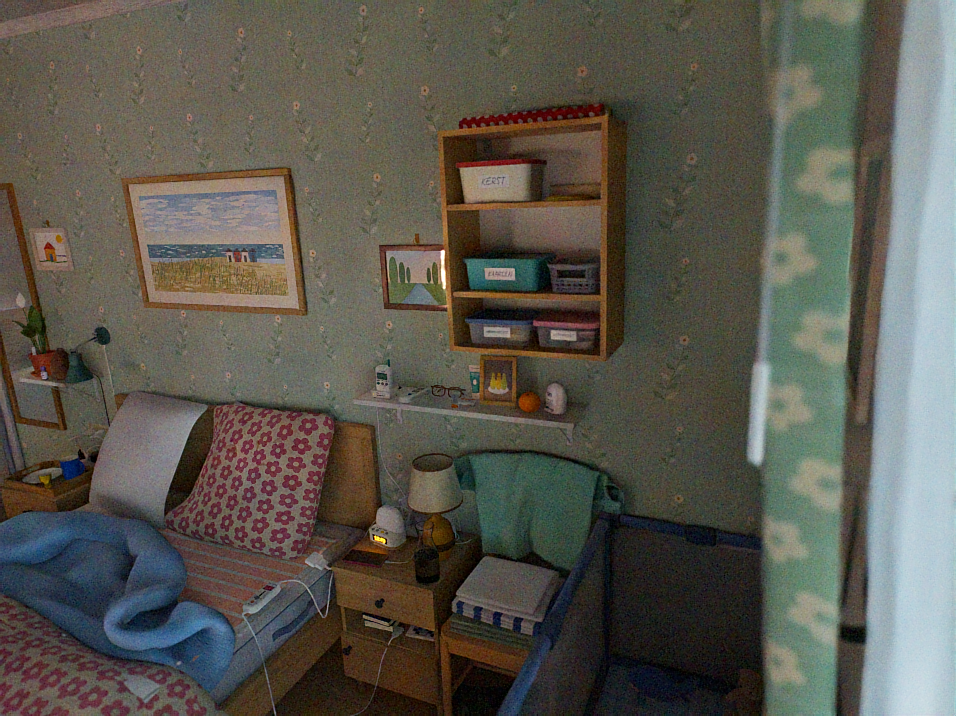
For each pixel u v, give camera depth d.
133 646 1.783
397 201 2.242
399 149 2.190
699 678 2.167
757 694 1.924
